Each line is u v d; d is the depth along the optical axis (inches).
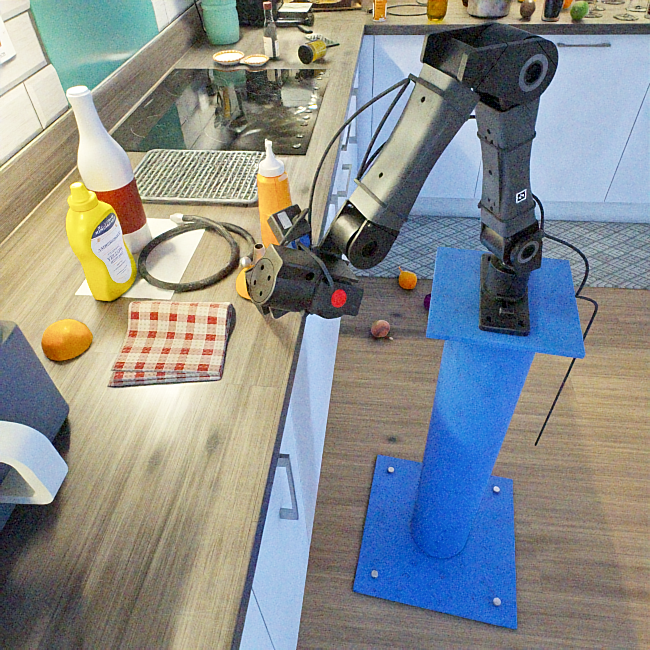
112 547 21.98
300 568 44.84
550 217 101.49
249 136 50.76
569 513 59.06
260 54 69.75
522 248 28.53
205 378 28.47
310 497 49.43
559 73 81.06
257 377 28.55
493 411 37.08
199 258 36.72
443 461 43.35
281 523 33.81
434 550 54.44
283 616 36.80
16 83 40.19
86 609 20.24
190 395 27.79
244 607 20.75
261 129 51.86
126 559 21.59
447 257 36.28
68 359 30.00
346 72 63.55
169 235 38.42
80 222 29.92
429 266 92.32
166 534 22.31
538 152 90.17
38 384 24.01
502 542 56.46
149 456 25.14
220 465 24.66
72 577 21.14
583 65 79.89
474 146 90.70
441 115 21.12
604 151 88.75
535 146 89.49
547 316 31.66
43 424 24.53
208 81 62.37
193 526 22.53
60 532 22.53
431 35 21.33
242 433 25.93
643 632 50.24
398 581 53.89
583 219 100.98
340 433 67.85
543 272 34.74
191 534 22.27
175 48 67.63
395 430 67.91
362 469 63.95
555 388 72.06
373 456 65.22
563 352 29.64
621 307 83.47
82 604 20.38
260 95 58.53
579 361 75.49
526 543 56.77
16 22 39.73
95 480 24.29
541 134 87.95
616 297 85.24
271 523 30.33
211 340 30.41
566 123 86.22
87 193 29.91
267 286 23.62
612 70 79.92
